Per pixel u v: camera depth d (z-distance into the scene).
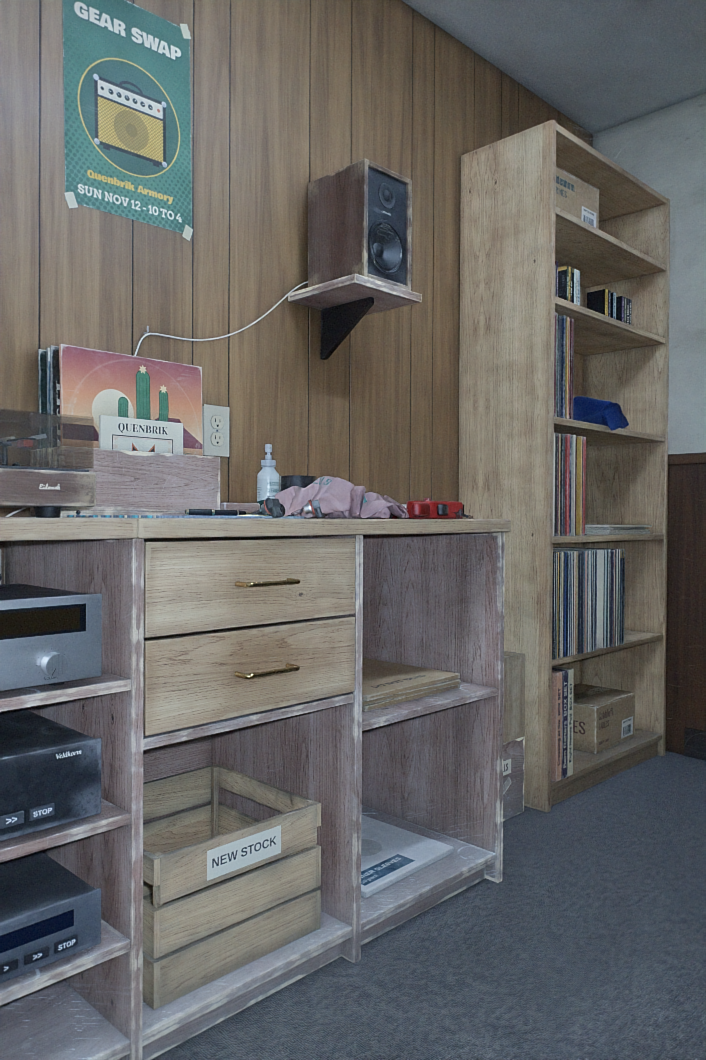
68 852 1.327
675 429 2.886
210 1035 1.304
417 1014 1.362
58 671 1.088
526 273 2.342
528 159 2.336
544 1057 1.255
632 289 2.926
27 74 1.542
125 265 1.694
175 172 1.778
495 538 1.855
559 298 2.322
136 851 1.184
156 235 1.746
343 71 2.146
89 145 1.633
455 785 1.940
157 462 1.582
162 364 1.646
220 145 1.864
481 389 2.457
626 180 2.642
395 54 2.293
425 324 2.401
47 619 1.092
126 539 1.189
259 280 1.950
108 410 1.557
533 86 2.768
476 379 2.470
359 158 2.193
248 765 1.746
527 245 2.339
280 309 1.998
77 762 1.127
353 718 1.515
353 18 2.171
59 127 1.588
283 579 1.380
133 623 1.177
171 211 1.771
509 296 2.384
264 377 1.964
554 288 2.295
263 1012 1.365
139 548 1.182
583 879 1.875
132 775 1.178
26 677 1.074
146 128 1.725
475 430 2.473
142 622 1.187
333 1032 1.313
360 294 1.947
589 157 2.475
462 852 1.861
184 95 1.792
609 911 1.723
